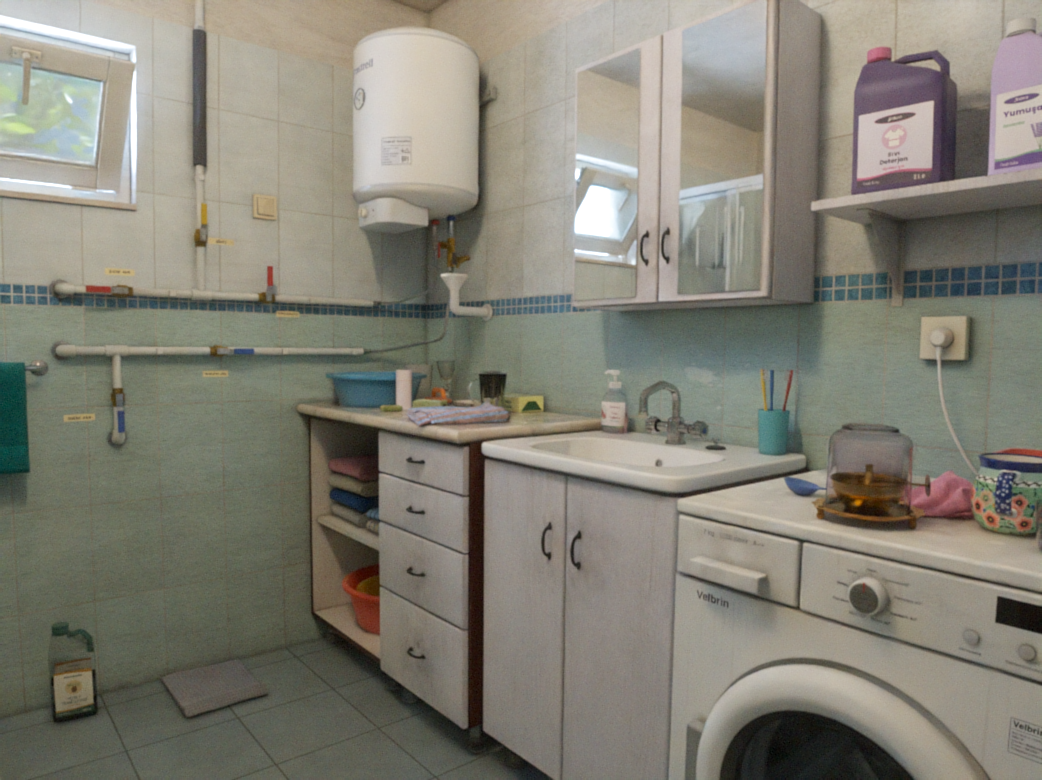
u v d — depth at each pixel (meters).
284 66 2.415
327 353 2.541
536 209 2.313
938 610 0.845
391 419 2.020
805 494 1.174
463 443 1.780
